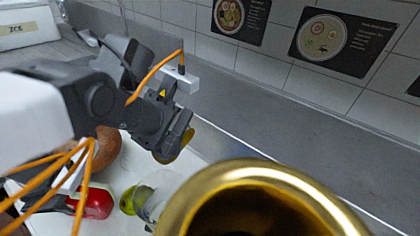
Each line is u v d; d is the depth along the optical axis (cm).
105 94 19.5
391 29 44.0
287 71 63.3
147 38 95.4
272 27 59.6
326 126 54.4
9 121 13.2
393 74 47.7
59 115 15.9
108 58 24.1
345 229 14.9
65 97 16.0
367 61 49.3
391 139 52.6
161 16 85.7
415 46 43.1
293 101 62.8
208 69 75.4
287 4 54.3
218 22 69.7
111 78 20.6
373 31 46.0
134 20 98.3
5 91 13.9
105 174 53.8
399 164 45.8
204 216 16.8
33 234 42.8
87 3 116.2
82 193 17.4
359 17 46.3
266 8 57.8
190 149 64.3
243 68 72.8
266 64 66.5
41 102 14.4
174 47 86.9
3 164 13.7
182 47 85.1
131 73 24.2
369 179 41.9
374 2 43.8
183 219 14.6
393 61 46.5
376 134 53.4
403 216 36.2
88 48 115.2
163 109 34.2
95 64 24.1
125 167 55.9
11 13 100.3
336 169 43.3
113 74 23.5
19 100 13.5
